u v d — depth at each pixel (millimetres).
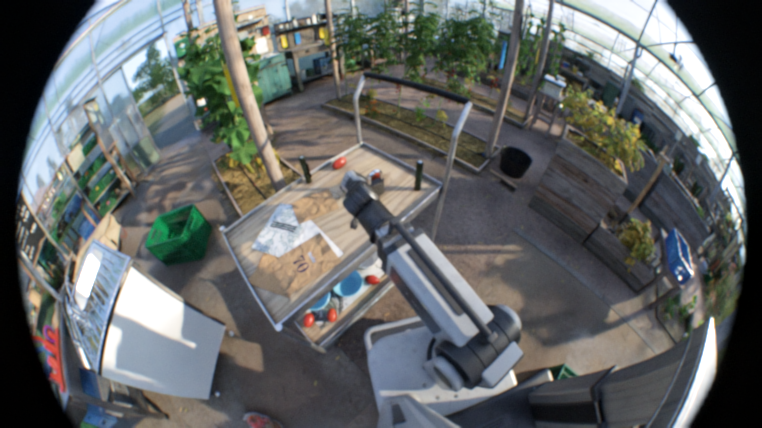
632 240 927
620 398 128
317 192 917
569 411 227
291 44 3148
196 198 1905
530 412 344
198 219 1446
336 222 815
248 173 1963
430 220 1602
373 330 911
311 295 647
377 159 1042
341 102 2895
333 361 1050
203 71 735
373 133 2383
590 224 1253
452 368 319
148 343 491
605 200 1061
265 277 682
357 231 788
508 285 1268
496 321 348
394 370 461
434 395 418
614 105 2608
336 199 887
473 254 1418
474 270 1347
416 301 401
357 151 1091
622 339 865
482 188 1801
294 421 830
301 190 930
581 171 1127
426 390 427
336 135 2396
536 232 1503
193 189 2011
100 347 238
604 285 1161
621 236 1207
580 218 1309
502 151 1928
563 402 252
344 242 761
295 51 2906
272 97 3257
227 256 1459
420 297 381
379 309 1226
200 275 1354
